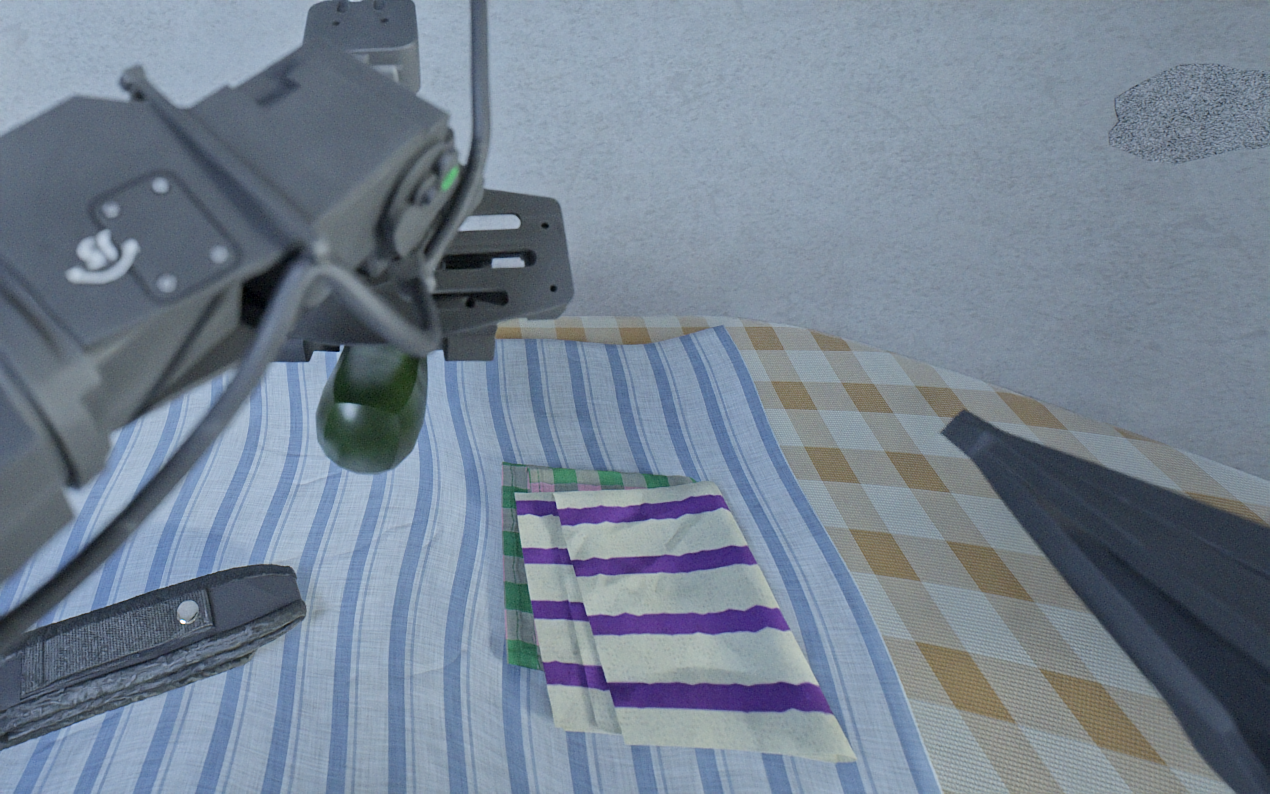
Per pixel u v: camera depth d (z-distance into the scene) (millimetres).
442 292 269
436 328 170
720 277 676
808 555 390
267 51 629
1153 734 334
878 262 646
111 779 328
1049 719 336
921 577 380
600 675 345
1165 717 339
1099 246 607
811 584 378
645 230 662
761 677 337
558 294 258
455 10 590
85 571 130
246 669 364
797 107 587
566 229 672
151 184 156
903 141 587
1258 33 511
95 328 127
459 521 427
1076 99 550
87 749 338
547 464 455
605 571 386
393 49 291
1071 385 681
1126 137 558
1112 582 198
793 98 584
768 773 319
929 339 679
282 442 488
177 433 499
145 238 144
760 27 561
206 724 344
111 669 350
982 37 538
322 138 172
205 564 415
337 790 320
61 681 345
